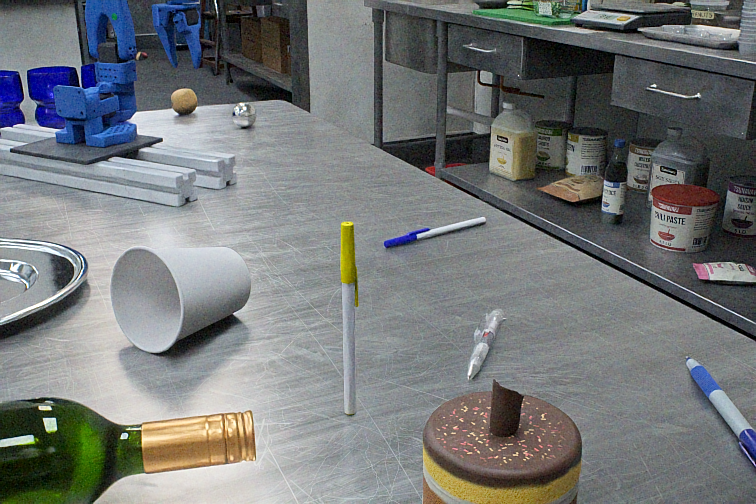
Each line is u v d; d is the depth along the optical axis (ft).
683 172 9.184
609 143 11.755
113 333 2.370
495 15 9.560
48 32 11.392
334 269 2.817
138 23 28.510
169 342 2.290
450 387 2.092
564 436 1.455
